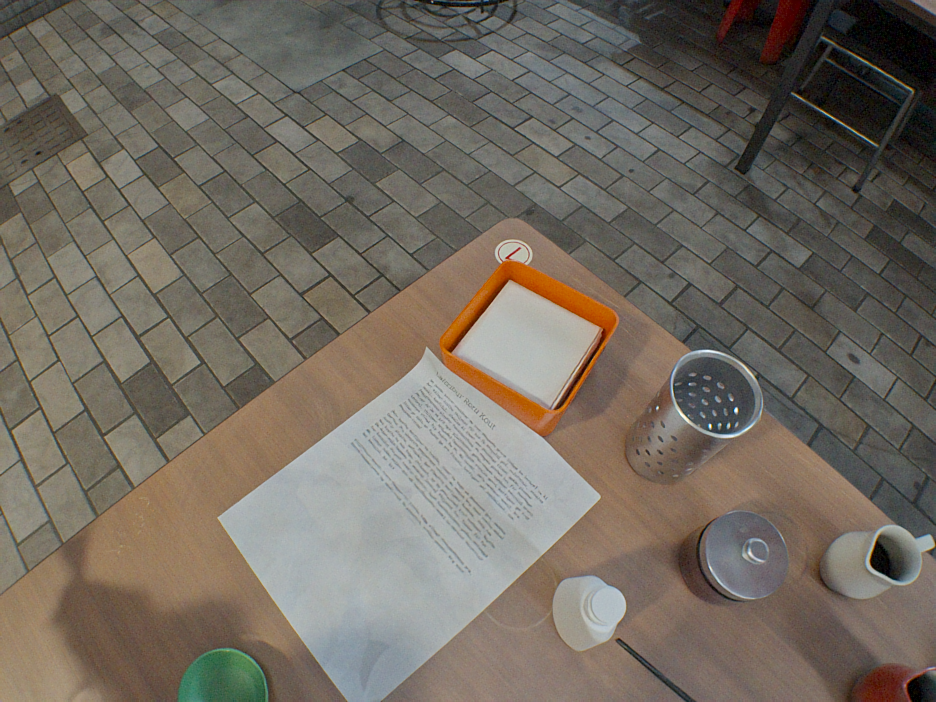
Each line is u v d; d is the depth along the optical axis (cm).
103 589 45.1
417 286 61.3
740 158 174.7
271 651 43.3
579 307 53.6
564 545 47.8
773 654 43.0
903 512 122.1
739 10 224.0
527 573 46.6
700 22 229.0
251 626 44.2
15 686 40.5
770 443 52.4
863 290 155.3
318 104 193.7
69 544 46.9
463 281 61.7
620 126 188.9
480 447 52.1
